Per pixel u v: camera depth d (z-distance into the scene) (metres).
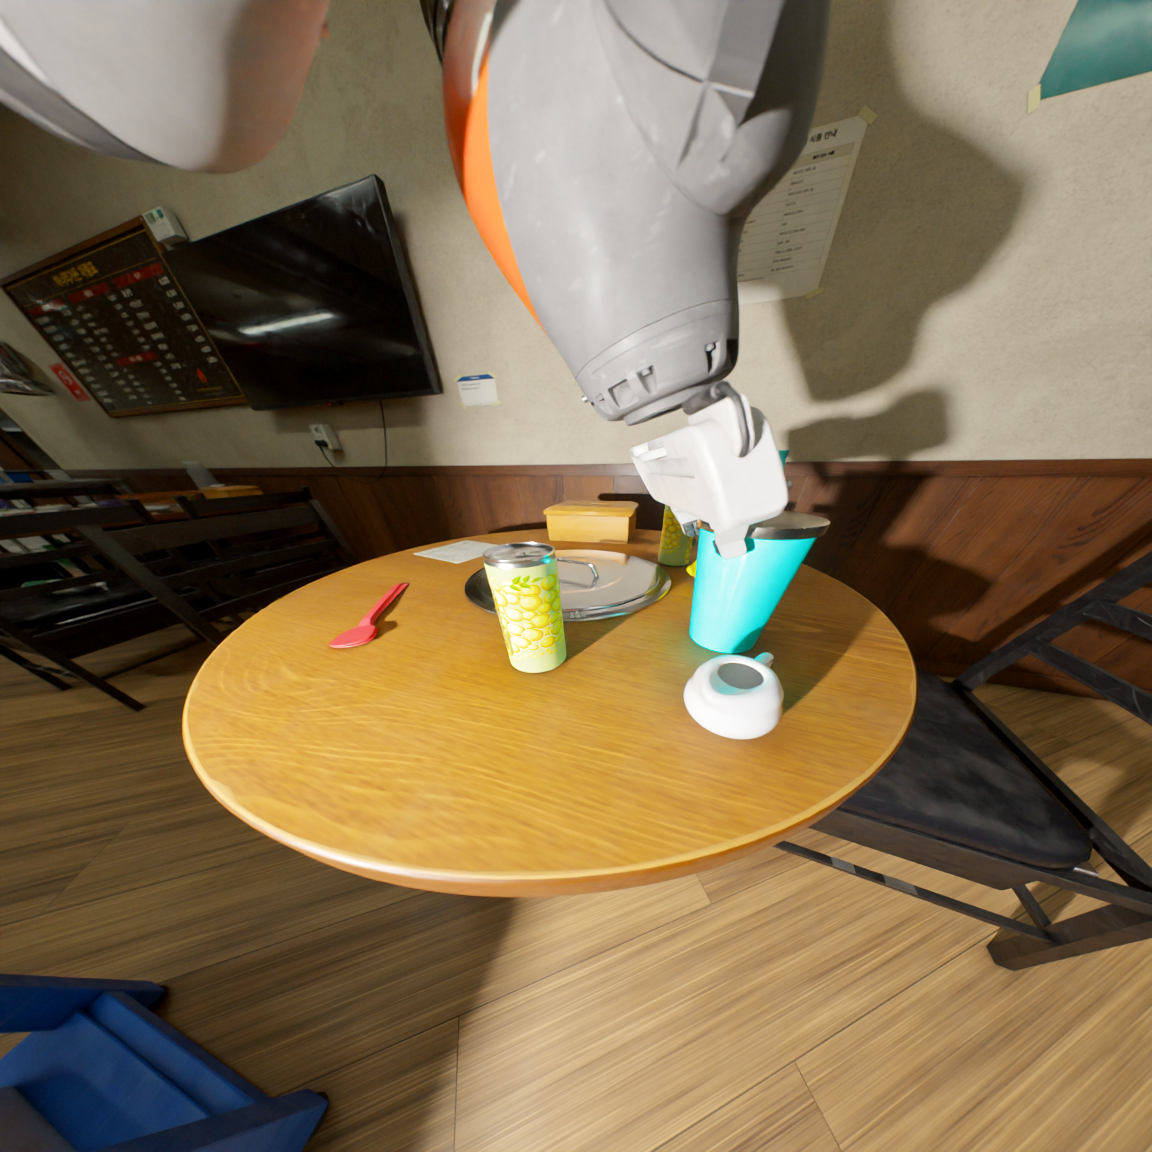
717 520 0.177
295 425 1.378
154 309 1.235
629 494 1.111
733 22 0.087
